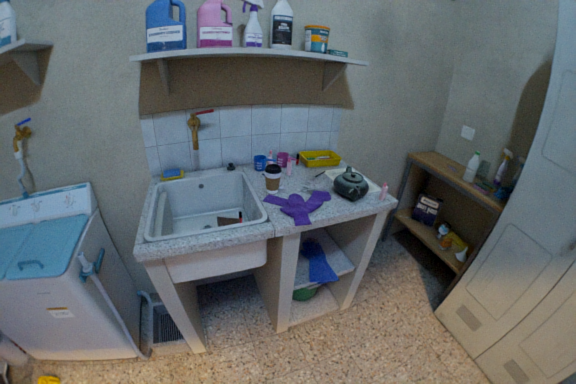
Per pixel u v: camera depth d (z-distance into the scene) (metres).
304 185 0.979
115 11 0.583
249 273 1.588
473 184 1.138
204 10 0.611
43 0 0.402
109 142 0.842
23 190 0.673
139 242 0.622
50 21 0.469
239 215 1.018
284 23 0.744
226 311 1.321
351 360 1.058
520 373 0.586
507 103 0.991
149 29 0.586
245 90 0.963
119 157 0.893
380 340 1.153
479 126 1.241
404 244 1.910
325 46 0.836
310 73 1.021
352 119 1.239
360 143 1.348
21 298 0.501
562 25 0.310
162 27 0.593
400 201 1.825
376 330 1.215
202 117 0.950
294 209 0.799
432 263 1.691
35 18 0.424
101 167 0.876
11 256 0.516
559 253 0.519
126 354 0.873
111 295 0.854
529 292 0.649
